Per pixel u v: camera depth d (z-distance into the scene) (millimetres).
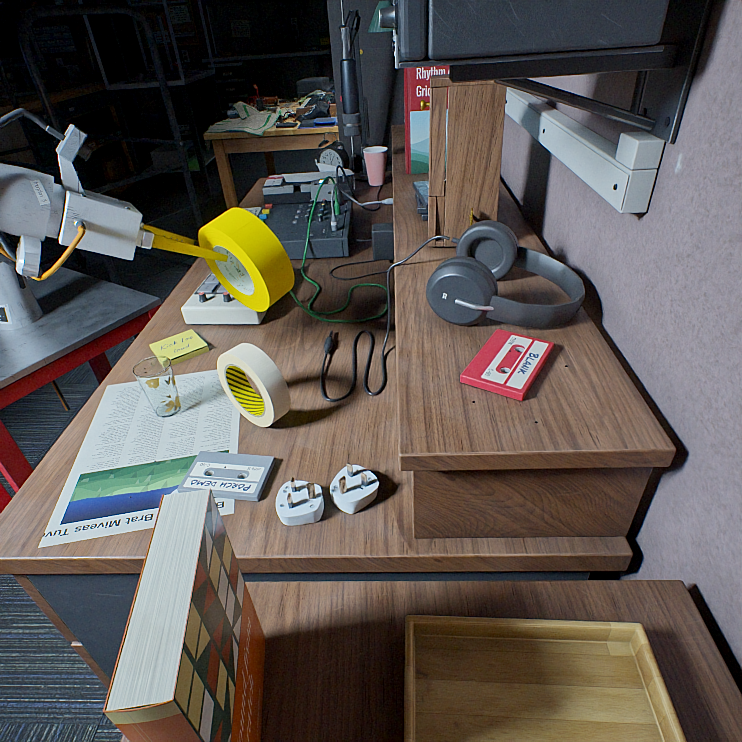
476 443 427
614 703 333
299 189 1478
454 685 347
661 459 415
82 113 3662
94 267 3104
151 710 198
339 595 413
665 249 447
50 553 534
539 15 344
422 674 354
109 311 1108
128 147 3967
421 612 397
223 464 613
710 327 386
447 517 499
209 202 4087
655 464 419
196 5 5345
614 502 478
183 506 277
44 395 2030
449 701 340
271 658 375
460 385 494
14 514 581
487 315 560
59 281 1260
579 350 531
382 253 1007
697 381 405
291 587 421
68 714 1073
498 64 415
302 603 409
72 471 632
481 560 506
